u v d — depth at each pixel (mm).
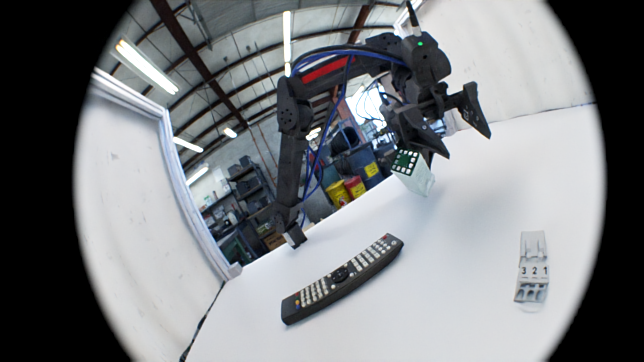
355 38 4304
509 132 317
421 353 81
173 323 137
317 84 293
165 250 236
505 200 164
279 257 439
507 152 253
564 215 56
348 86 7898
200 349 130
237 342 156
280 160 374
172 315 150
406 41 147
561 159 94
